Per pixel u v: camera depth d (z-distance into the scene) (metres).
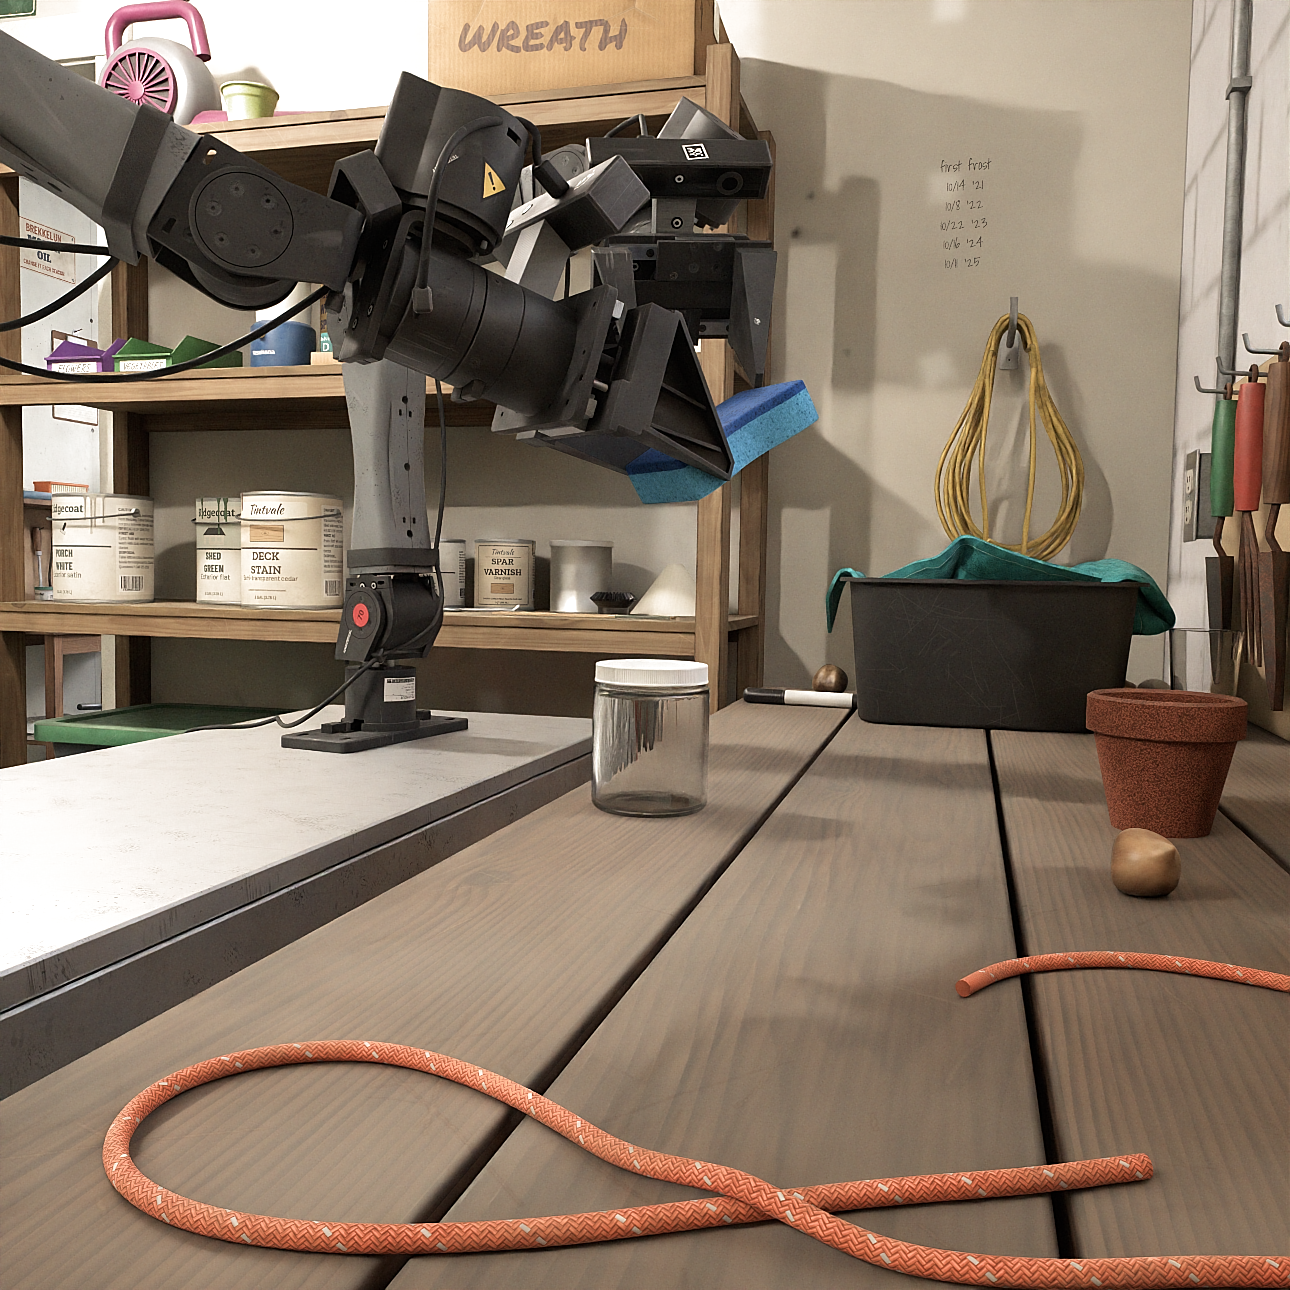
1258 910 0.540
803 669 2.062
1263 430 1.094
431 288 0.564
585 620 1.745
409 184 0.566
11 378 1.995
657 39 1.710
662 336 0.600
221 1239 0.261
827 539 2.039
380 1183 0.287
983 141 1.937
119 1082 0.341
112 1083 0.340
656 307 0.597
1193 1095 0.345
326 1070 0.351
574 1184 0.289
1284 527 1.140
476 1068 0.340
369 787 0.835
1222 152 1.587
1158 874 0.544
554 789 1.031
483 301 0.579
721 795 0.797
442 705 2.250
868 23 1.975
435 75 1.791
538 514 2.178
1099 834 0.696
